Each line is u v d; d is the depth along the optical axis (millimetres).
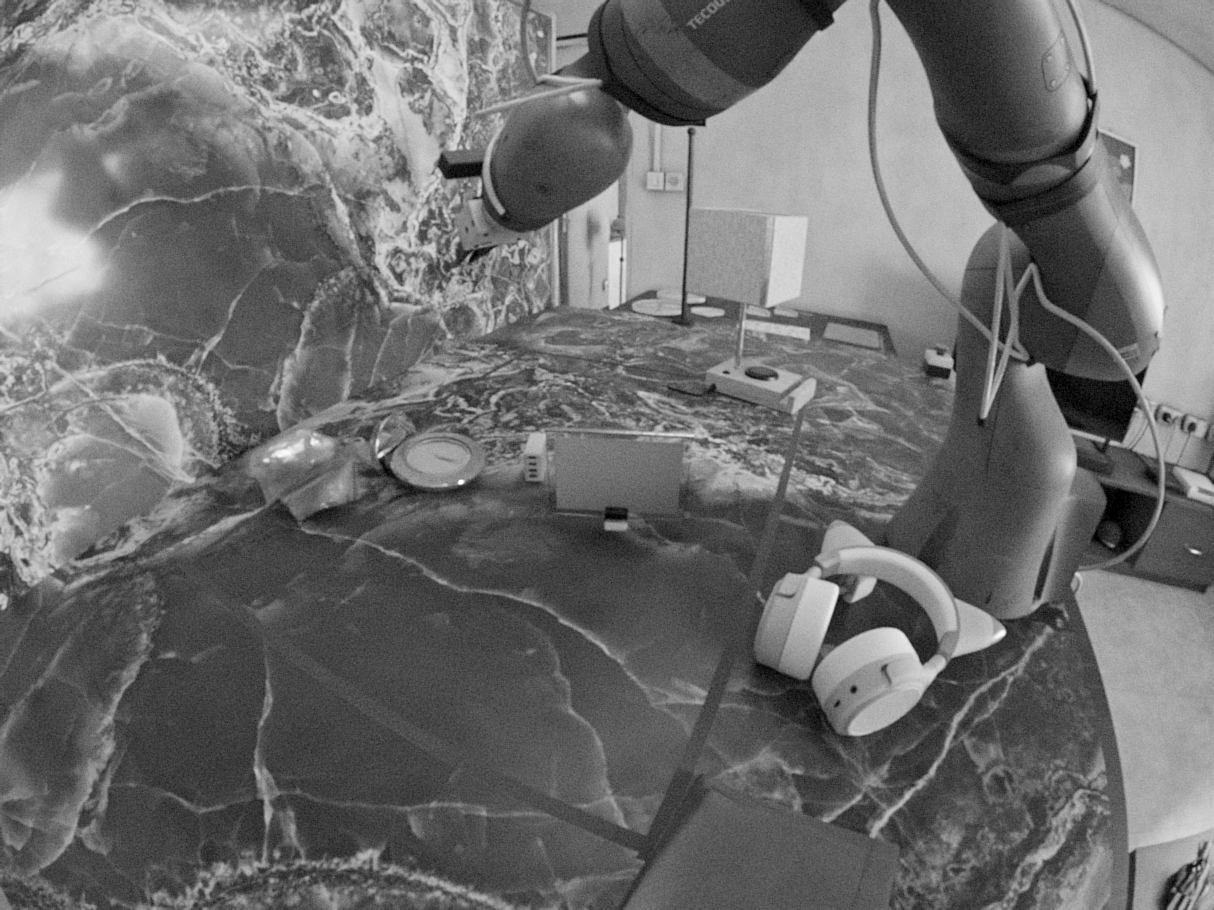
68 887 153
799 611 403
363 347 1039
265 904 229
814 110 1858
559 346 1315
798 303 2297
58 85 319
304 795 319
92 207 458
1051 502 424
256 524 635
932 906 225
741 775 353
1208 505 1193
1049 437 417
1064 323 344
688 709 414
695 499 704
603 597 541
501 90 1201
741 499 703
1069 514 439
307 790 323
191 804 284
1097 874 182
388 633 485
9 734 252
